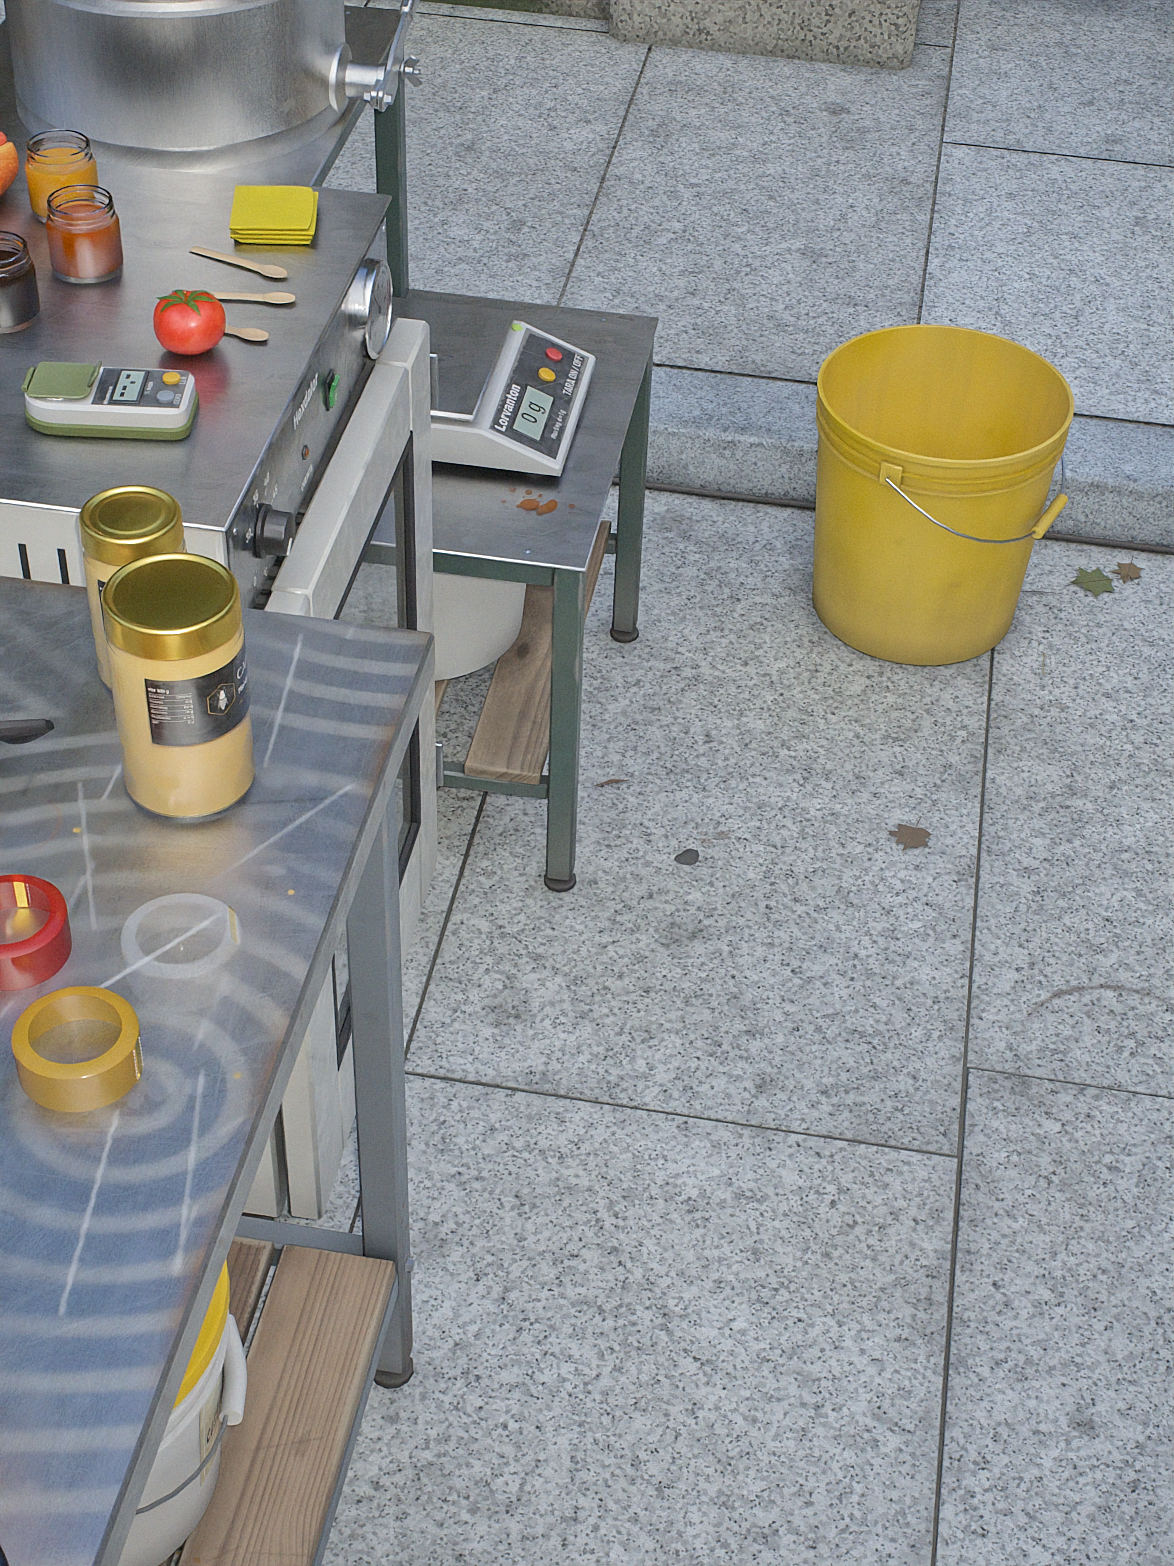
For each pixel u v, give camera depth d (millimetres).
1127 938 2637
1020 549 2914
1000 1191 2358
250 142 2242
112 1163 1274
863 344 2969
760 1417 2151
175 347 1821
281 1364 1941
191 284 1924
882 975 2580
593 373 2630
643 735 2873
